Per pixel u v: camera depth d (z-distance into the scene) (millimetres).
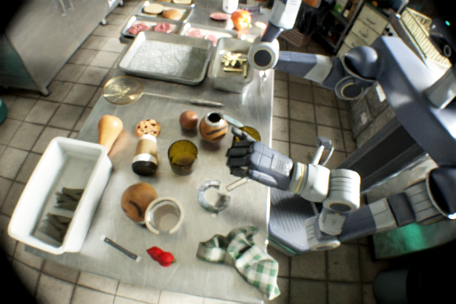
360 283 1287
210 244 482
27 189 443
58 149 530
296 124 1924
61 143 528
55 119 1679
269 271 480
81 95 1836
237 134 444
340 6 2302
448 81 415
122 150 628
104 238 494
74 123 1680
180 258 498
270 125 737
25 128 1601
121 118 686
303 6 2138
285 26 590
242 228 514
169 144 656
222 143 678
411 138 647
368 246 1421
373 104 1613
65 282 1112
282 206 1261
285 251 1272
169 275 476
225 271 494
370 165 833
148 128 662
